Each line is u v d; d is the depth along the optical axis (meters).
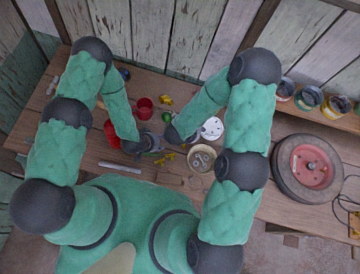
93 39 0.591
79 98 0.533
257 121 0.437
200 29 0.996
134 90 1.262
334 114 1.038
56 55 1.265
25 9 1.142
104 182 0.674
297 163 1.171
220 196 0.446
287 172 1.105
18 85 1.314
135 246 0.630
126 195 0.672
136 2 0.953
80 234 0.526
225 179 0.440
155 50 1.179
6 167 1.418
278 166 1.119
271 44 0.977
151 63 1.278
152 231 0.622
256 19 0.877
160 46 1.145
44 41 1.334
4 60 1.164
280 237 1.974
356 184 1.266
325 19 0.827
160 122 1.223
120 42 1.189
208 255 0.453
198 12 0.925
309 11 0.815
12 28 1.155
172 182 1.087
